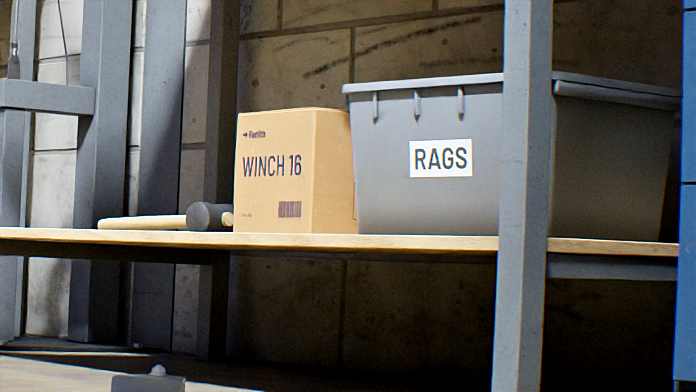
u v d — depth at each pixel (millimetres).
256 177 2951
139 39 4075
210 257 3642
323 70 3529
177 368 3333
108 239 2965
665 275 2304
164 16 4004
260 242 2632
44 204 4349
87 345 3855
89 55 4036
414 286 3254
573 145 2387
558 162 2371
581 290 2913
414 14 3329
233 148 3677
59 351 3742
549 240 2180
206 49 3860
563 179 2378
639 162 2469
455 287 3165
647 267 2284
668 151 2508
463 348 3132
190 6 3923
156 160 3979
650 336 2777
